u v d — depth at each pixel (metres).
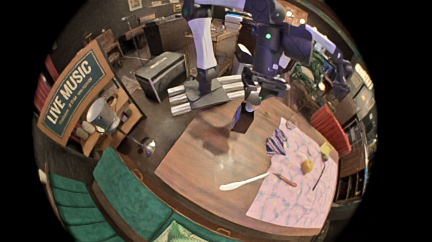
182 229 0.424
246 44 1.988
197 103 0.481
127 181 0.581
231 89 0.562
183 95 0.512
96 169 0.578
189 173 0.379
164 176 0.370
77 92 0.367
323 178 0.314
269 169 0.377
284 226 0.241
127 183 0.574
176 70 1.387
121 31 1.841
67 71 0.191
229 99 0.496
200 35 0.267
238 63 1.258
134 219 0.449
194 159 0.404
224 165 0.395
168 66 1.208
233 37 3.060
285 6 1.727
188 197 0.337
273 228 0.249
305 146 0.418
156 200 0.557
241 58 1.160
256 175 0.372
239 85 0.555
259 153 0.414
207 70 0.367
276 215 0.279
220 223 0.802
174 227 0.421
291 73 1.592
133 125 1.182
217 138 0.445
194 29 0.259
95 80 0.494
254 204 0.316
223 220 0.819
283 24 0.083
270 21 0.092
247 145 0.431
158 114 1.386
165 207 0.540
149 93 1.412
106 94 1.643
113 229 0.316
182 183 0.361
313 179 0.321
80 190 0.326
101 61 0.456
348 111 0.842
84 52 0.260
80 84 0.368
